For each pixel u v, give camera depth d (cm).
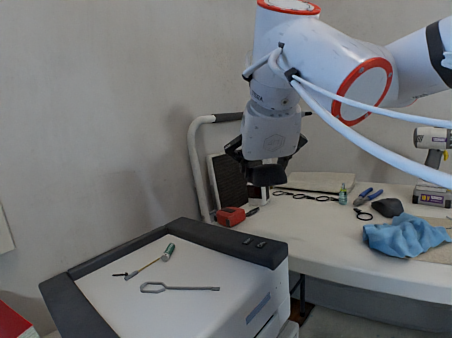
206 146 84.6
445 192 59.6
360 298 108.9
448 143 57.0
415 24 69.8
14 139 37.2
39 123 41.4
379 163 92.2
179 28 69.6
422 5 65.9
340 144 99.9
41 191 42.9
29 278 39.8
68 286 31.9
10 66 34.1
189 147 74.1
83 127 50.0
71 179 48.6
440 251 41.4
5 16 30.3
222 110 89.9
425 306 89.5
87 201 52.1
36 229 41.9
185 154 77.1
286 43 23.7
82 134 50.0
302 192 89.2
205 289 34.5
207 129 84.4
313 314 116.4
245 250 41.6
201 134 82.2
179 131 74.4
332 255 47.9
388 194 77.3
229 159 88.3
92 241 53.2
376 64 18.7
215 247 45.6
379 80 20.7
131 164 61.7
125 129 59.3
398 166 11.4
